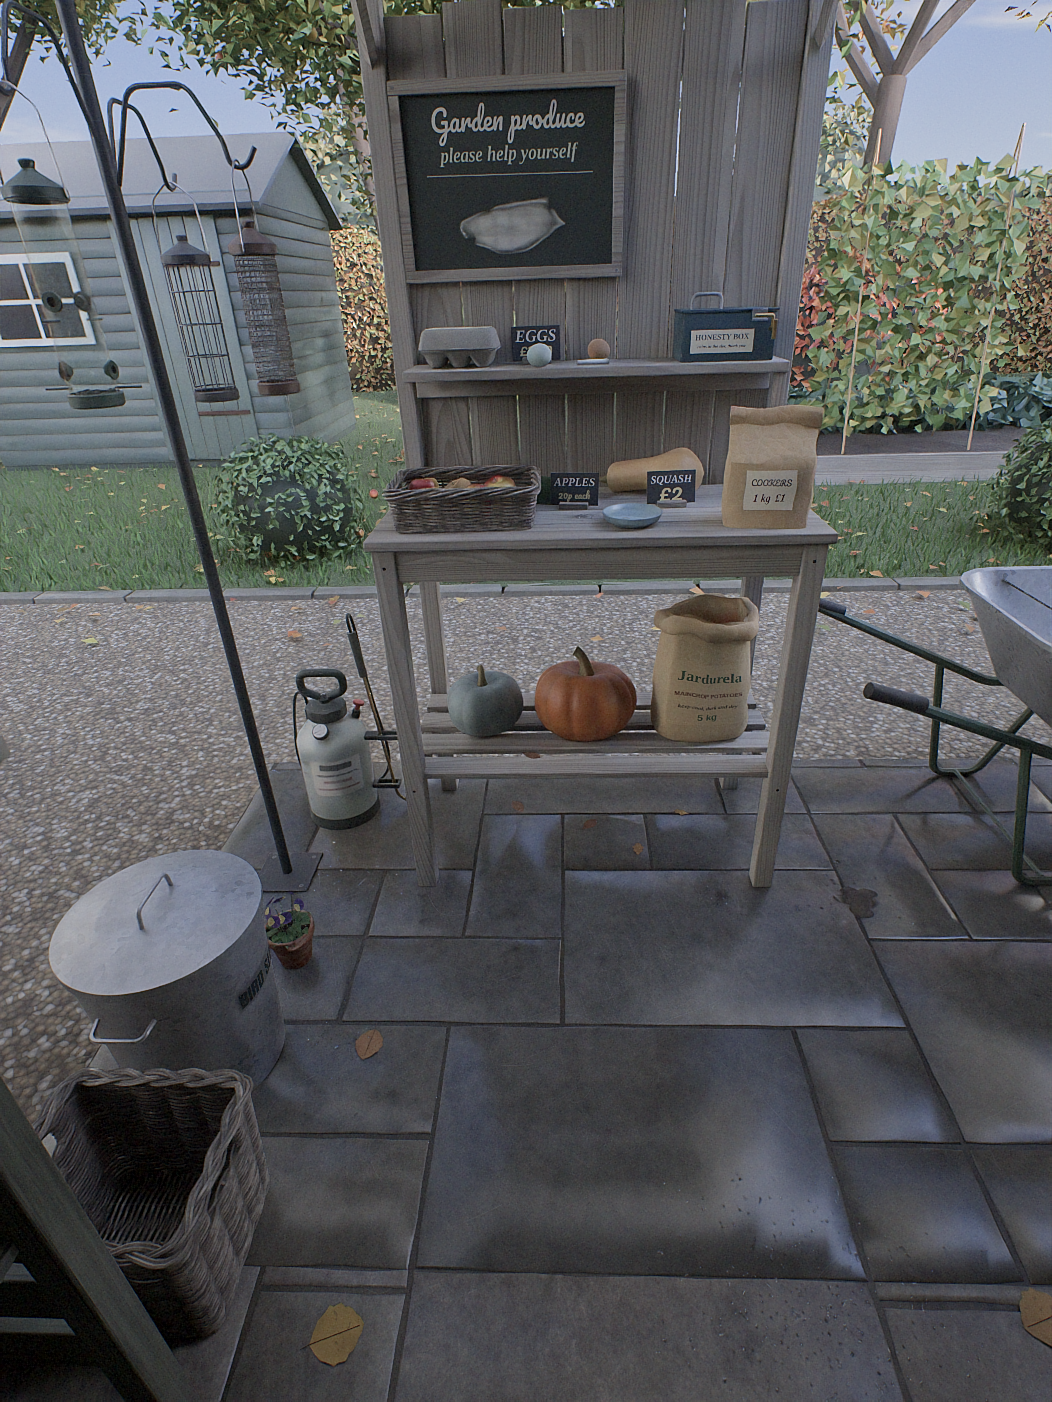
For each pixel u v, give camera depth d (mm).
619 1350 995
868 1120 1258
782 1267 1074
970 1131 1237
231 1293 1054
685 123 1375
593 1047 1395
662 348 1561
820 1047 1381
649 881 1780
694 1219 1132
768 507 1342
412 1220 1143
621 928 1652
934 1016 1431
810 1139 1233
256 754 1660
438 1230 1130
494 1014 1465
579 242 1467
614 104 1359
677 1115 1275
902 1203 1143
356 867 1856
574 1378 971
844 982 1507
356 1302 1052
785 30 1306
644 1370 976
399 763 2263
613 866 1831
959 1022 1418
